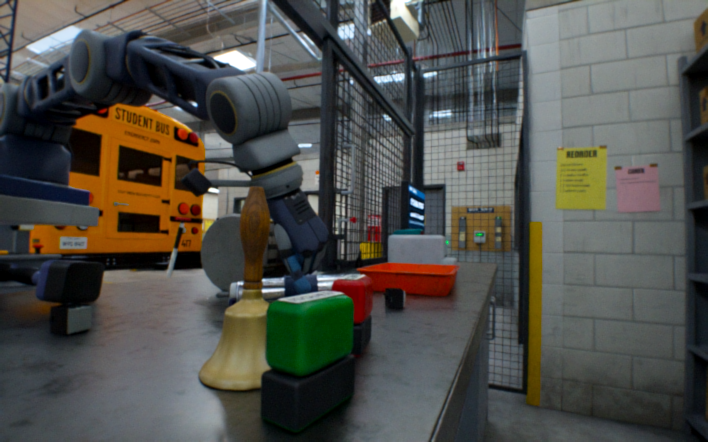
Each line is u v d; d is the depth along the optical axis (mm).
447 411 228
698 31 1740
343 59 1256
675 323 1831
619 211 1970
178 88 409
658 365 1856
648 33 1933
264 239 283
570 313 2061
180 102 404
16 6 865
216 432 188
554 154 2135
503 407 2109
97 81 466
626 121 1972
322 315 205
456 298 679
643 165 1928
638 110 1947
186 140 5522
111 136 4434
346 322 227
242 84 338
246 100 335
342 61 1259
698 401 1754
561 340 2075
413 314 520
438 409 221
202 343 351
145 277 8630
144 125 4853
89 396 224
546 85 2168
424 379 271
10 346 315
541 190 2160
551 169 2139
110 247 4442
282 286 494
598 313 1997
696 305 1781
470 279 1051
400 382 264
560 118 2127
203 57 422
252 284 279
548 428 1857
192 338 368
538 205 2164
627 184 1958
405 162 2220
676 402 1810
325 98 1140
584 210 2053
